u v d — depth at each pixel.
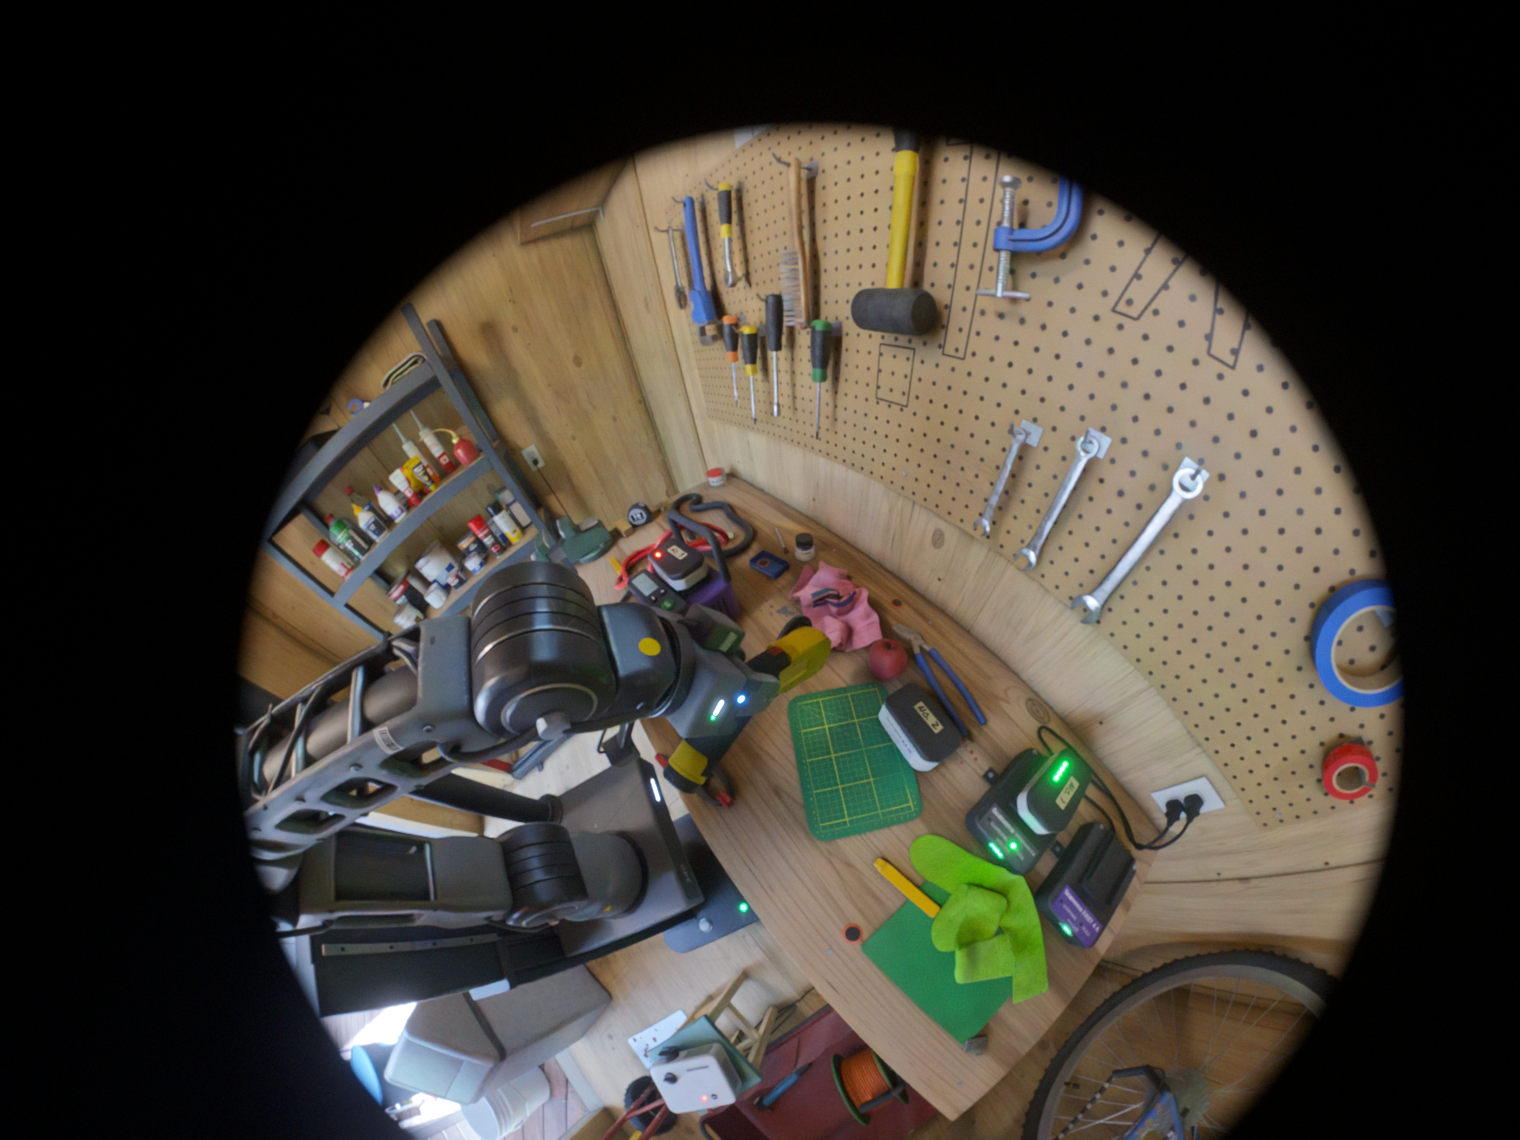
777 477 0.750
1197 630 0.214
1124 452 0.184
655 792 0.543
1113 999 0.403
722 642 0.212
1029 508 0.316
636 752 0.245
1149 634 0.271
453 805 0.282
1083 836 0.378
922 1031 0.305
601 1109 0.651
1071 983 0.308
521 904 0.232
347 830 0.093
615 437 1.079
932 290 0.185
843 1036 0.626
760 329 0.375
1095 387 0.161
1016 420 0.250
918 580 0.613
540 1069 0.705
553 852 0.292
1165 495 0.176
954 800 0.446
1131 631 0.291
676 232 0.237
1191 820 0.285
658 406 0.976
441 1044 0.266
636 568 0.704
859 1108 0.452
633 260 0.368
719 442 0.840
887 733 0.492
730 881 0.966
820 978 0.346
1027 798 0.352
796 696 0.524
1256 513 0.107
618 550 0.751
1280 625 0.127
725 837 0.432
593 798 0.501
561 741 1.432
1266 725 0.169
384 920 0.106
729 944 1.073
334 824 0.056
